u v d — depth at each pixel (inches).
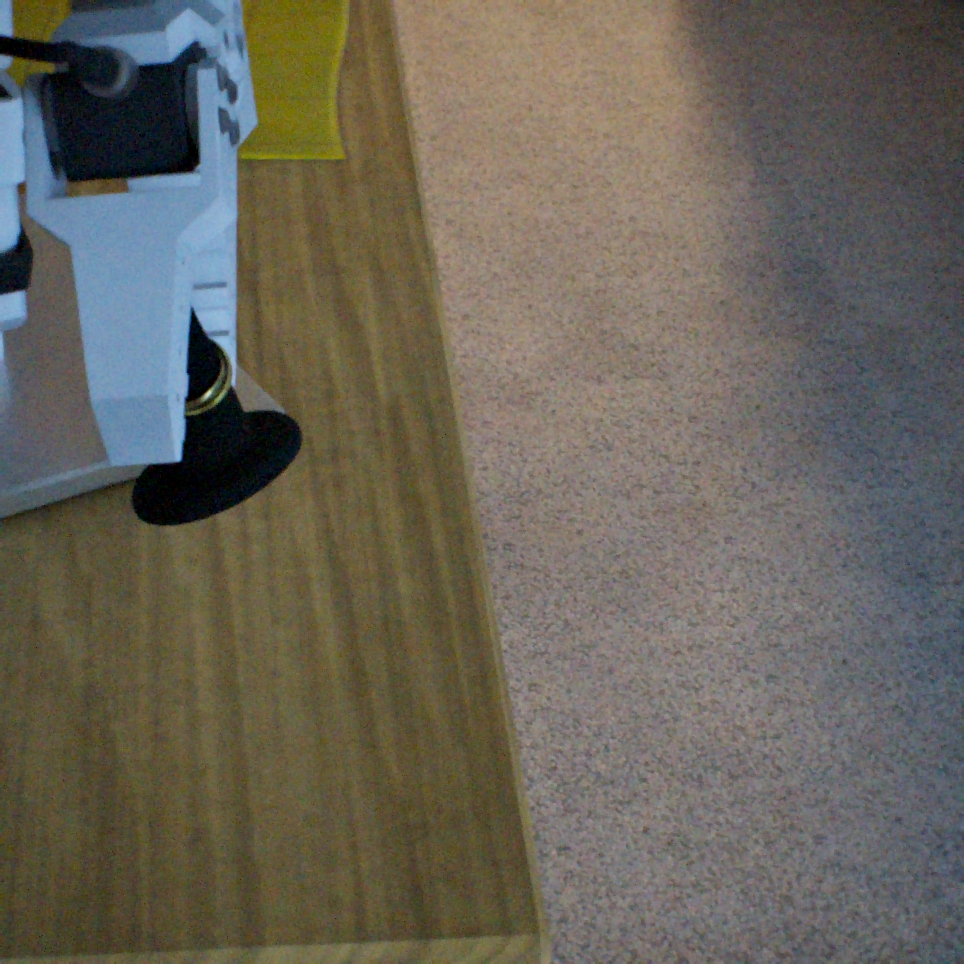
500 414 98.86
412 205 38.88
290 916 26.38
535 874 27.11
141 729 28.70
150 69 22.33
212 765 28.25
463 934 26.26
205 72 22.45
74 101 22.39
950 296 107.52
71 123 22.46
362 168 39.79
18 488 31.75
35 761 28.19
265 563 31.33
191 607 30.55
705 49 126.42
